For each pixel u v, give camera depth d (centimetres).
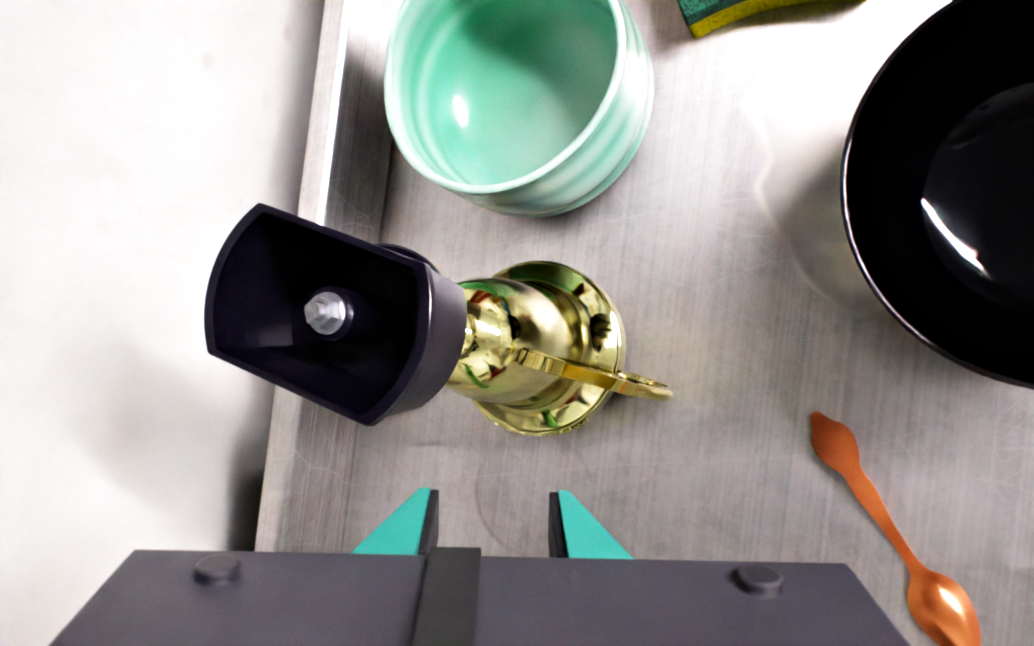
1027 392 37.6
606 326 40.3
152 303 40.9
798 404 40.9
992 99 36.6
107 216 38.0
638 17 44.8
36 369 35.5
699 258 42.9
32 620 36.6
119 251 38.8
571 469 44.5
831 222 40.8
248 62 45.3
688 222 43.2
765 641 11.0
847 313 40.4
